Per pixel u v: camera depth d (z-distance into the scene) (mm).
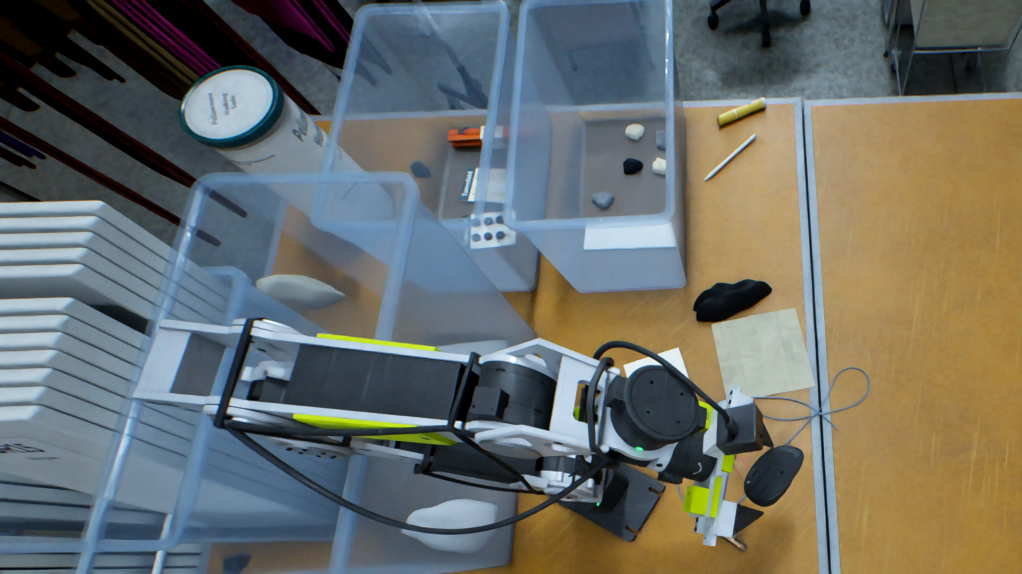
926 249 751
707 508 387
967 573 642
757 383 703
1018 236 755
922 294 734
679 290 739
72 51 902
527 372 278
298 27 1204
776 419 690
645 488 660
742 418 332
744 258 750
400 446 365
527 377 278
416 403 269
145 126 1950
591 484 517
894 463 676
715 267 747
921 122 804
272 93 590
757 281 701
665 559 650
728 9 2060
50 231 422
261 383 293
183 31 1000
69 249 415
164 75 1079
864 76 1974
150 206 1062
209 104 587
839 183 779
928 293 734
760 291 716
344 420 259
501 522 293
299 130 618
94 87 1996
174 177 1191
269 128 586
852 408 695
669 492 670
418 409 268
